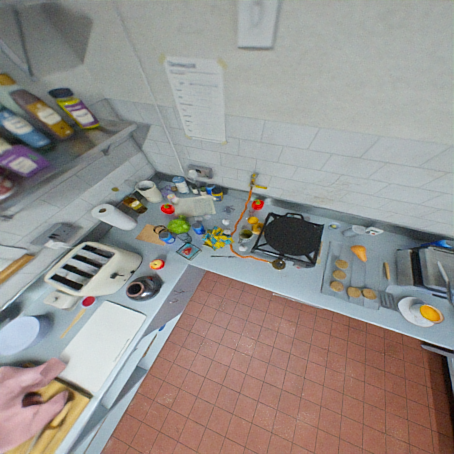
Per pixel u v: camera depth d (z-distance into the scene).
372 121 0.474
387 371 1.247
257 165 0.786
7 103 0.476
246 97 0.518
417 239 0.928
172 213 1.030
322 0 0.315
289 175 0.783
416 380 1.218
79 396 0.582
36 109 0.467
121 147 0.843
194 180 1.019
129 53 0.503
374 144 0.532
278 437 1.075
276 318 1.450
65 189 0.699
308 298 0.765
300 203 0.964
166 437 1.081
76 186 0.732
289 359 1.294
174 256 0.889
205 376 1.244
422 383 1.208
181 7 0.380
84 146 0.539
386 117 0.455
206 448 1.053
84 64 0.580
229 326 1.421
